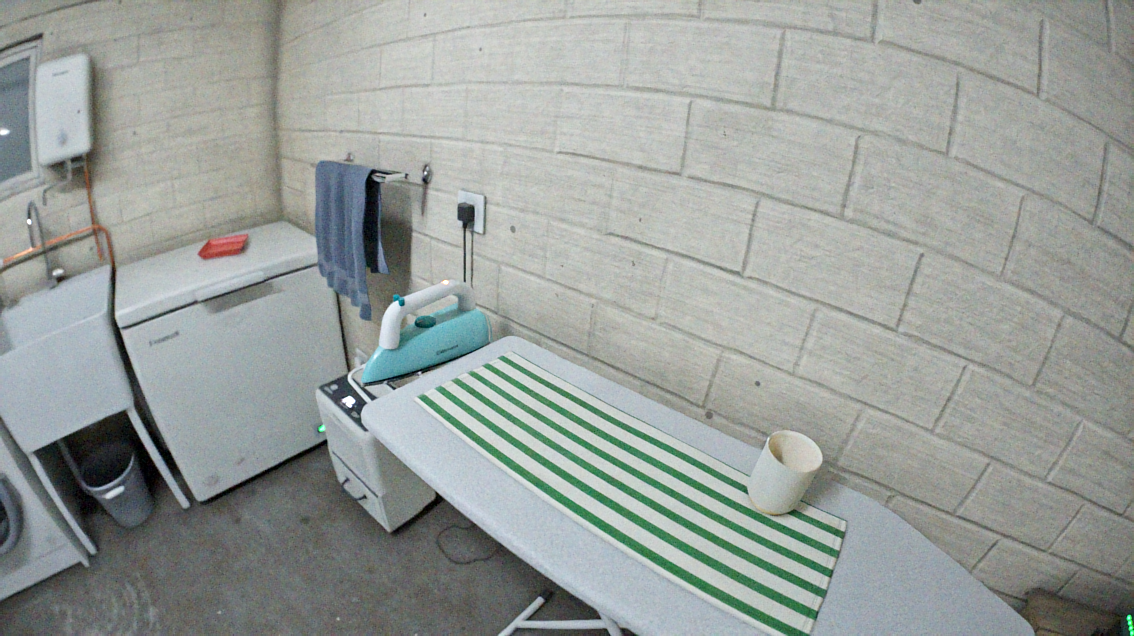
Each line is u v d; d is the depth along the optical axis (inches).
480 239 38.07
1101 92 7.65
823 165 20.05
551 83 28.76
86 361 31.77
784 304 23.84
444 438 24.73
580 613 46.09
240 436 52.50
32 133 27.74
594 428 26.63
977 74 12.87
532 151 31.70
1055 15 8.03
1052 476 13.87
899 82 15.88
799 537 19.06
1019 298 14.58
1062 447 13.35
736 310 25.89
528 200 33.41
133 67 37.96
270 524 50.31
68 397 30.01
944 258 17.14
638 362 31.71
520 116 31.33
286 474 59.33
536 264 34.92
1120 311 9.77
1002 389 16.07
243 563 43.37
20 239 30.12
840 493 21.89
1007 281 14.91
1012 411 15.75
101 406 34.39
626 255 29.63
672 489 22.37
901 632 12.99
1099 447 11.23
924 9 13.36
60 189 34.54
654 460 24.35
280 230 62.30
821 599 15.52
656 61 23.78
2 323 27.02
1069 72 8.84
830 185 20.16
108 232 43.92
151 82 41.61
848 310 21.46
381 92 41.07
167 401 41.98
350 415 46.92
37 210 30.46
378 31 38.68
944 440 19.00
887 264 19.35
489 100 32.64
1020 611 14.57
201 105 50.29
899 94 16.12
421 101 37.59
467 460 23.36
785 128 20.67
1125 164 7.77
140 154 44.71
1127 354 9.56
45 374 26.79
